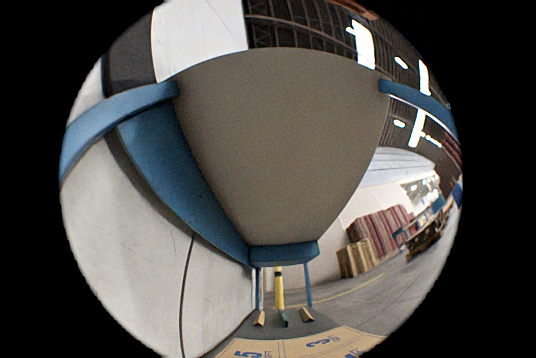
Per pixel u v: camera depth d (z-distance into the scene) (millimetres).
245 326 360
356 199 6720
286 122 253
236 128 263
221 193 424
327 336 138
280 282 1385
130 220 128
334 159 320
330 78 171
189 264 268
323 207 502
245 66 167
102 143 69
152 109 145
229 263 567
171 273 188
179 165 246
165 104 177
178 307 144
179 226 274
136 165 127
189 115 230
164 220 223
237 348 125
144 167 144
